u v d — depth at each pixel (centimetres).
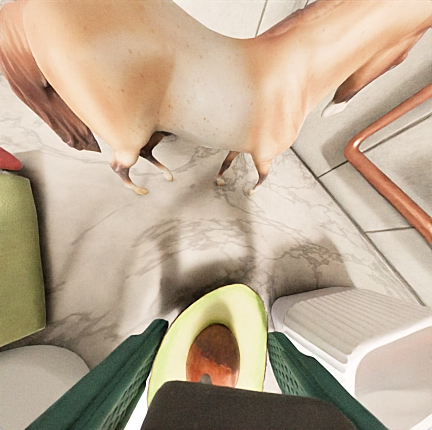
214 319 8.3
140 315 9.8
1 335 7.2
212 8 16.8
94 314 9.2
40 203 11.5
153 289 10.6
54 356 7.4
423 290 15.6
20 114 14.9
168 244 12.4
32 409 5.4
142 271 11.0
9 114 14.6
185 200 14.9
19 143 13.4
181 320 7.9
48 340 8.3
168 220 13.4
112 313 9.5
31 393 5.8
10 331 7.4
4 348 7.8
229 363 6.2
